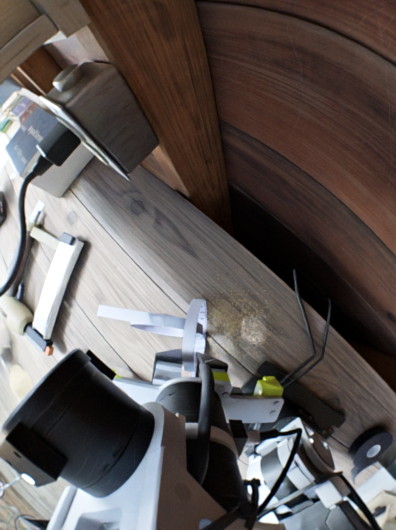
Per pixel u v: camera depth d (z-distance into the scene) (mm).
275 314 288
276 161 234
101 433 53
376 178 136
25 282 367
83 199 364
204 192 363
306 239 352
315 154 175
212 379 83
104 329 323
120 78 104
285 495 106
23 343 352
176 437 67
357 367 256
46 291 314
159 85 139
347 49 62
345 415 246
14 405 1353
